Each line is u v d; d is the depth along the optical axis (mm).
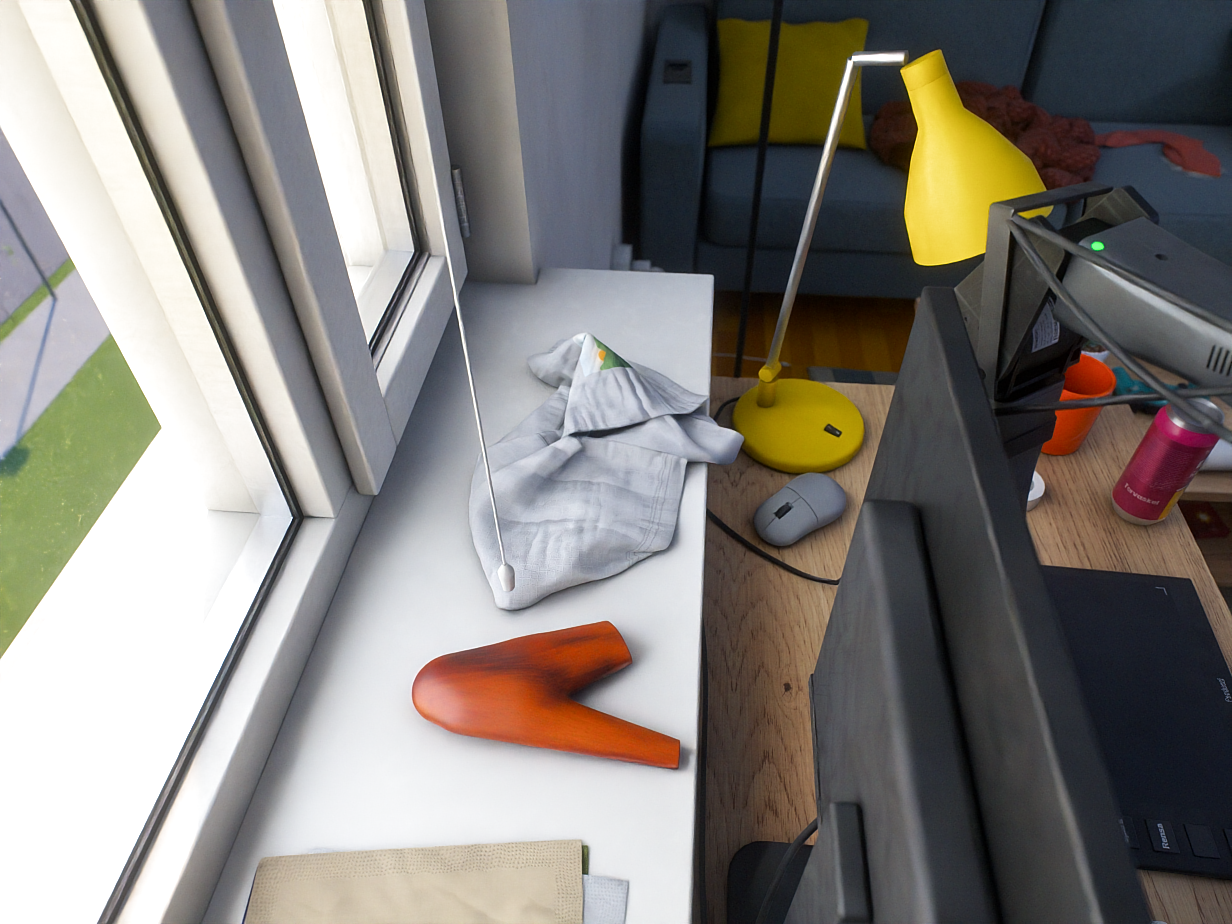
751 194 2072
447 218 901
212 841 547
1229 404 419
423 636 689
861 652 442
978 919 316
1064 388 1013
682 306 1009
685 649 678
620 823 582
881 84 2374
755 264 2191
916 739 367
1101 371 969
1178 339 429
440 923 535
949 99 698
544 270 1067
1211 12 2196
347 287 653
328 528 707
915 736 368
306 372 641
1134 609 835
